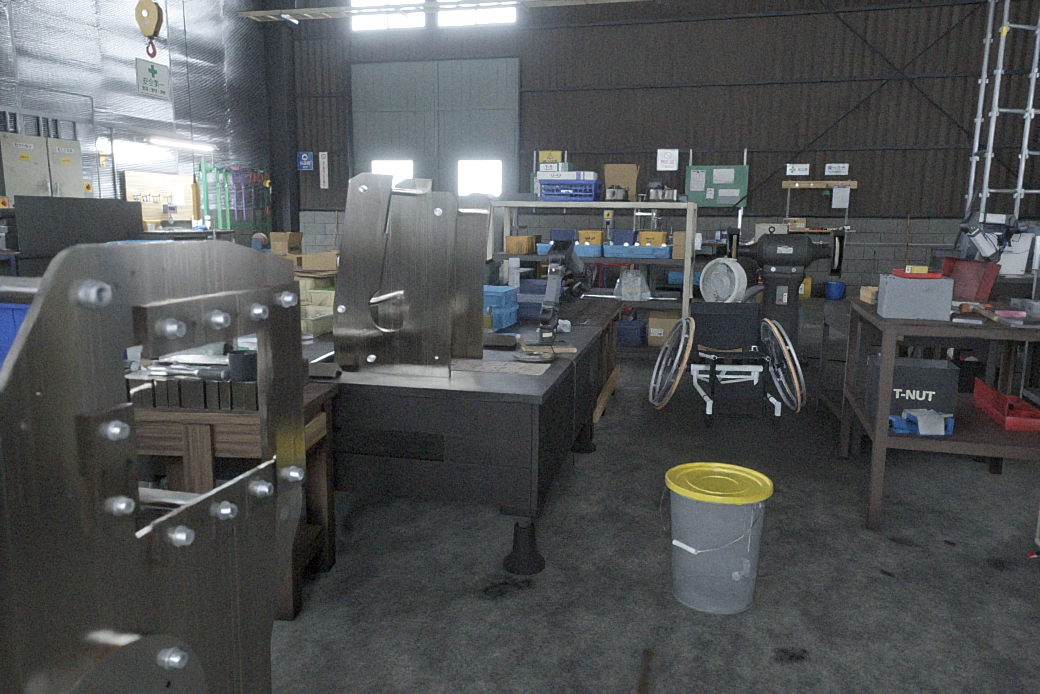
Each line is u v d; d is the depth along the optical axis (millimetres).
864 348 3857
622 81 12160
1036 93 10748
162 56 10992
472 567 2616
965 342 3783
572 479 3500
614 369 5023
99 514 855
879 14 11105
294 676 1998
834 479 3560
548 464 2664
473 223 2941
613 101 12240
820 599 2440
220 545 1083
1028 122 8641
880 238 11430
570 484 3434
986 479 3602
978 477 3627
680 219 12132
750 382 5625
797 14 11305
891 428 3013
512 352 3174
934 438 2912
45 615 809
